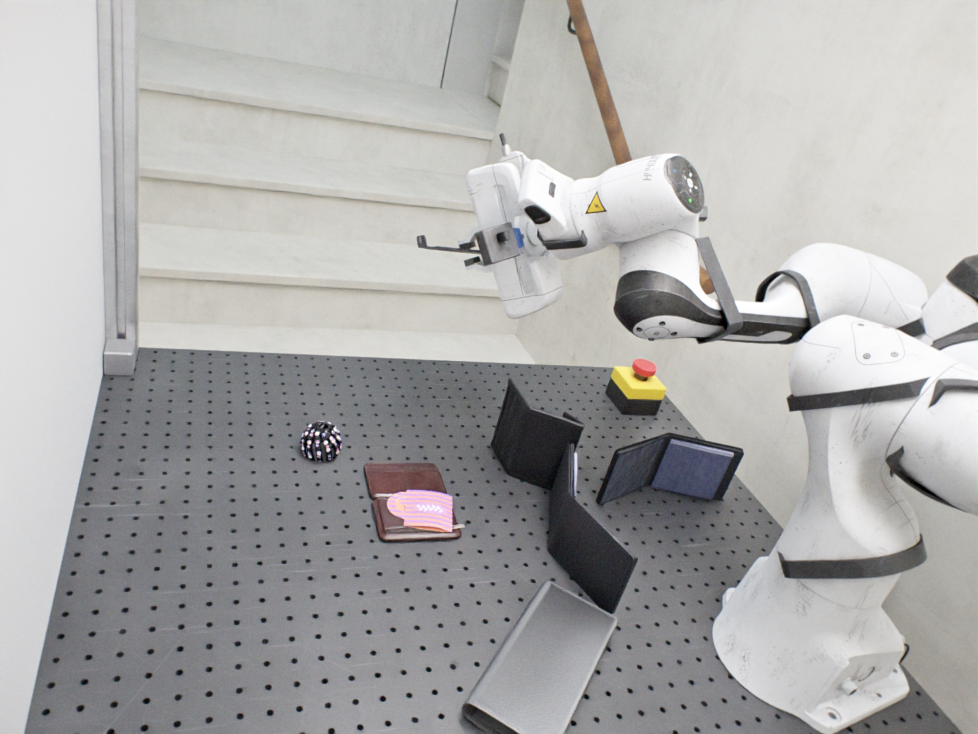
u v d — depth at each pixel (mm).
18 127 496
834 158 1287
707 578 929
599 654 755
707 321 876
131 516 808
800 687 763
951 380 625
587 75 2046
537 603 795
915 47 1151
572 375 1314
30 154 534
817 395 696
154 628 699
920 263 1138
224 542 806
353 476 947
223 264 2022
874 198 1213
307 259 2172
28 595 586
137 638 683
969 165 1071
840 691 787
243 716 644
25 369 545
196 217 2183
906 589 1151
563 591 819
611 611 828
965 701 1064
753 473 1451
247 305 2080
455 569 847
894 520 696
